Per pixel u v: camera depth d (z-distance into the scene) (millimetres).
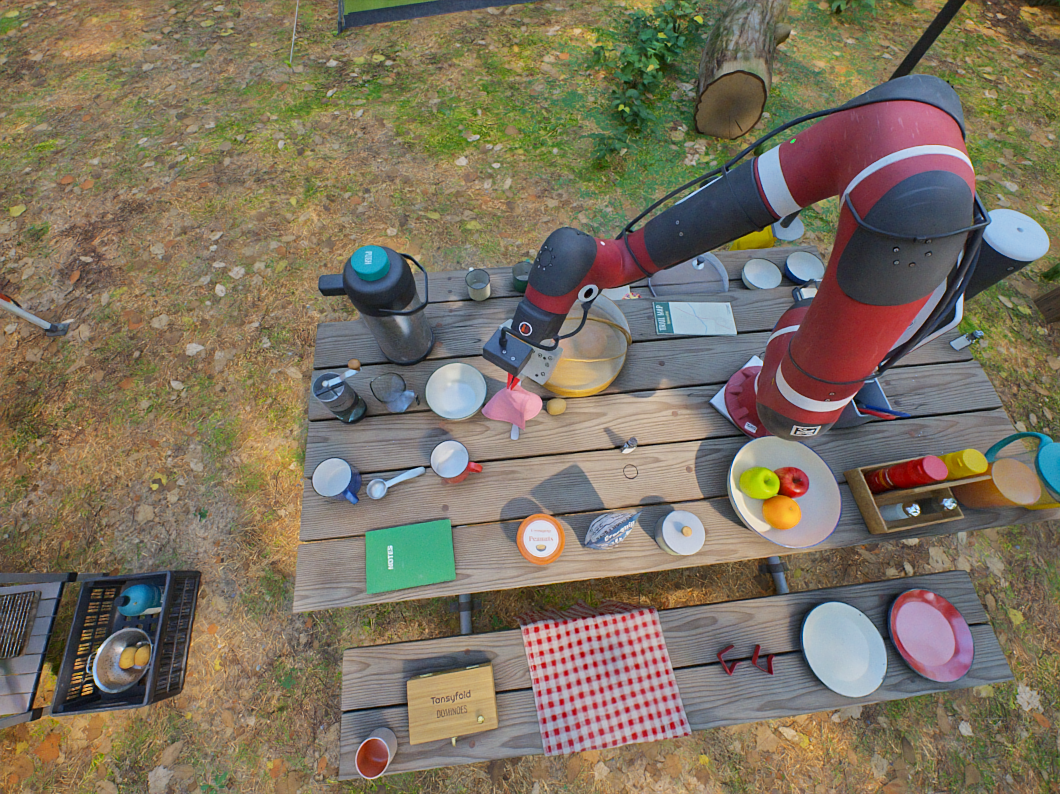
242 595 1573
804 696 1117
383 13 2986
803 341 552
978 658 1158
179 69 2770
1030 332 2103
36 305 2042
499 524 977
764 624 1182
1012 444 1078
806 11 3197
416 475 1001
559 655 1141
